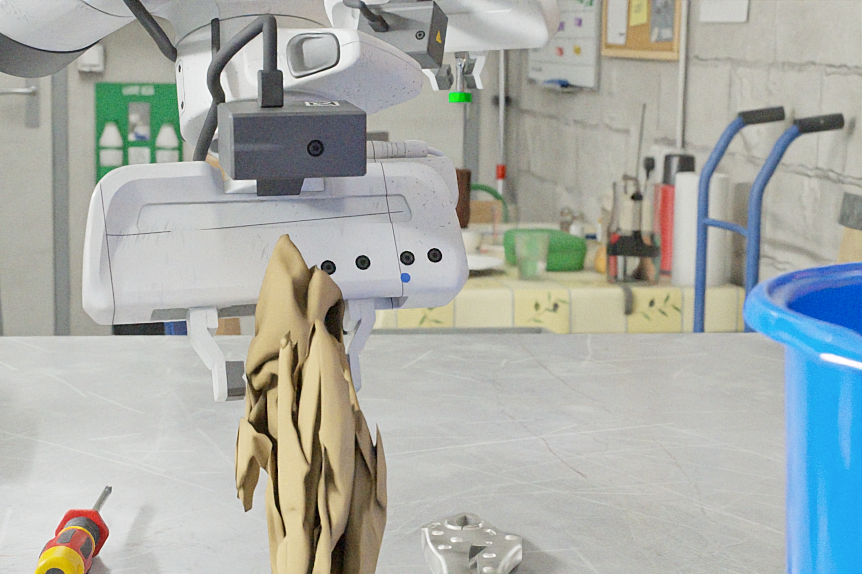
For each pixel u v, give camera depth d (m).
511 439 1.518
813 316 0.651
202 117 0.894
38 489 1.321
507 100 5.656
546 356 1.915
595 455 1.467
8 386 1.694
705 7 3.878
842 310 0.670
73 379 1.735
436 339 2.006
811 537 0.573
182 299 0.864
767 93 3.525
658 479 1.392
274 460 0.853
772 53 3.497
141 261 0.864
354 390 0.844
